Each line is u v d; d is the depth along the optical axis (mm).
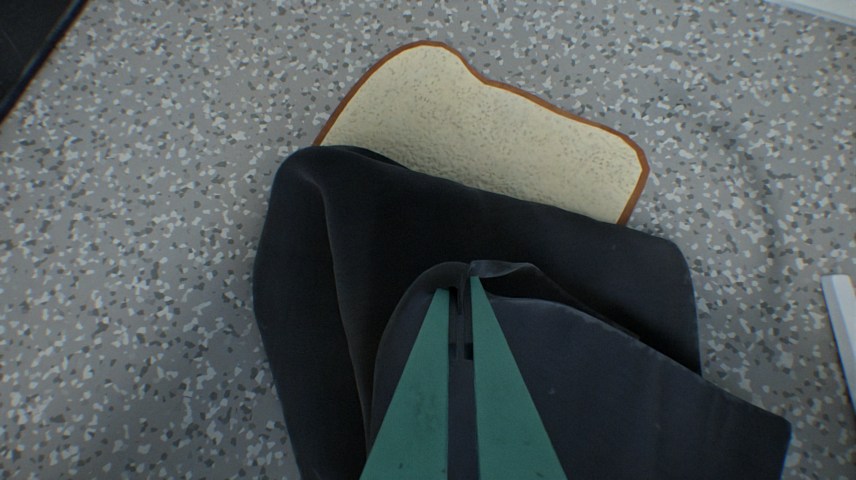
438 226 202
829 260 227
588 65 258
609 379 197
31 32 265
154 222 241
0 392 221
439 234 202
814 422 209
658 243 211
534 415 118
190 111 257
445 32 265
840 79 252
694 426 204
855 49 256
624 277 206
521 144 232
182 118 256
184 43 268
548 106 237
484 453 109
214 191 244
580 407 195
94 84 262
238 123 254
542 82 256
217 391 219
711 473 201
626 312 210
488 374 130
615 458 195
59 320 229
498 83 241
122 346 225
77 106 259
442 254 202
